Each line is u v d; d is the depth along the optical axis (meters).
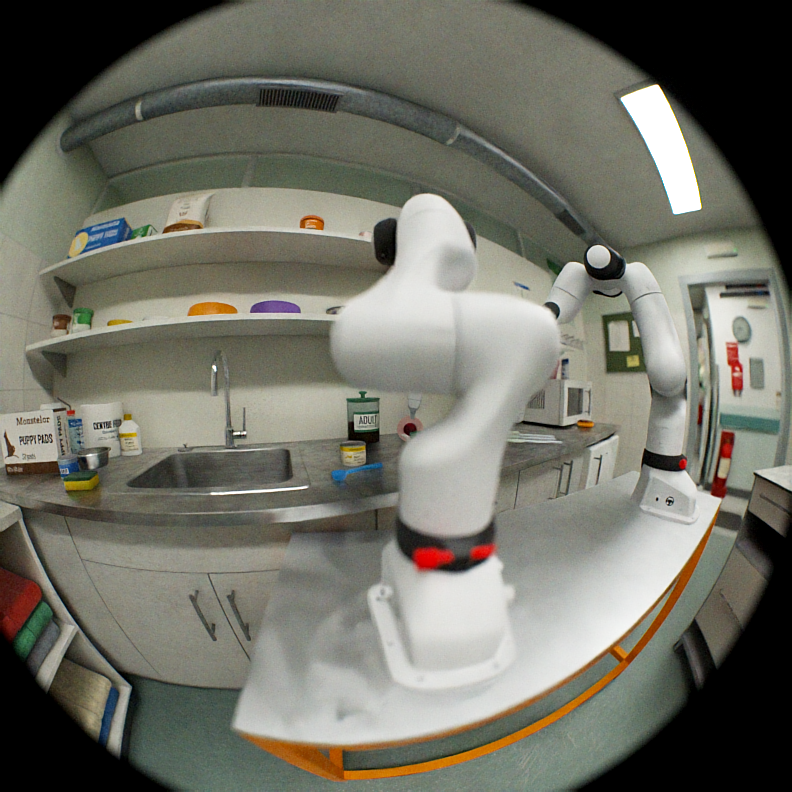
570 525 0.383
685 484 0.245
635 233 0.964
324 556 0.377
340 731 0.090
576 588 0.221
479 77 0.337
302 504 0.436
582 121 0.347
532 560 0.314
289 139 0.765
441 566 0.206
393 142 0.846
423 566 0.194
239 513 0.386
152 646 0.311
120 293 0.662
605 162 0.523
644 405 1.346
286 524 0.457
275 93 0.375
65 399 0.574
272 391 0.969
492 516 0.245
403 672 0.156
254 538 0.434
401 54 0.278
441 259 0.243
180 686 0.359
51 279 0.365
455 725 0.088
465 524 0.215
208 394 0.873
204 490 0.453
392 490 0.506
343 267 1.030
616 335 1.547
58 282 0.398
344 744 0.077
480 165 0.941
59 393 0.554
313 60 0.292
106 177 0.436
